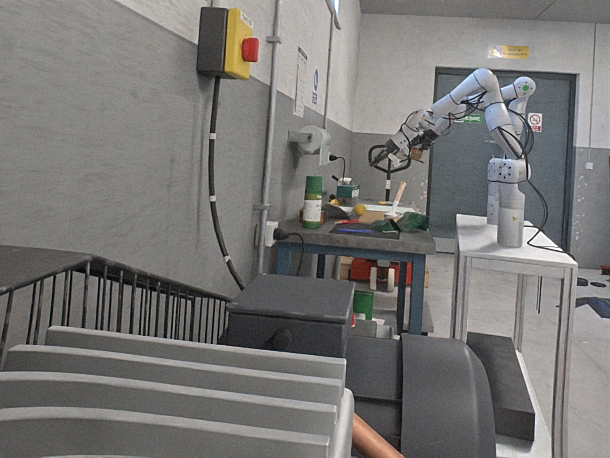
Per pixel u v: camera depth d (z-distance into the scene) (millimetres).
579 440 1899
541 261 1508
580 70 5084
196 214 1009
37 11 519
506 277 4441
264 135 1510
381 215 2175
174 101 871
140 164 766
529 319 3301
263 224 1449
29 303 538
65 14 564
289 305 516
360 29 5307
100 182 660
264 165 1459
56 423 159
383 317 2612
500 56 5160
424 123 2038
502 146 1822
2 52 477
